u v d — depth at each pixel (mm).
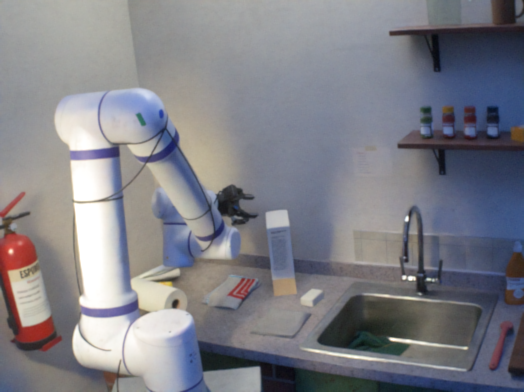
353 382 1931
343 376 1941
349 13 2174
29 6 2137
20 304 2003
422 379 1773
